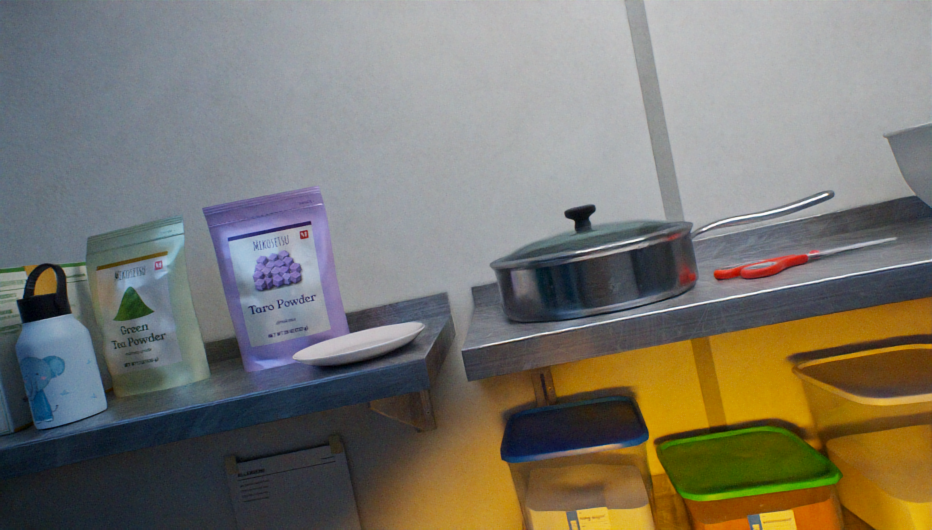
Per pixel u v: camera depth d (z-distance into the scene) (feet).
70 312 2.594
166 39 3.312
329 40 3.253
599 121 3.184
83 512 3.524
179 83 3.324
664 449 3.063
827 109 3.106
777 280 2.262
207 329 3.407
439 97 3.232
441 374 3.333
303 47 3.265
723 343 3.217
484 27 3.192
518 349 2.203
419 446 3.368
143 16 3.313
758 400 3.224
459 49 3.209
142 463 3.484
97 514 3.520
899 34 3.065
